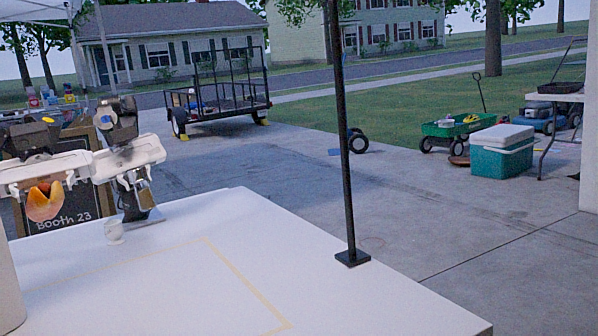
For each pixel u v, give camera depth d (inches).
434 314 30.94
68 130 114.49
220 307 34.48
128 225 52.95
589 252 101.44
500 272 96.79
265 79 288.99
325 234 45.71
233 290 36.75
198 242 46.99
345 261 38.73
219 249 44.77
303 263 40.08
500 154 152.64
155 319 33.80
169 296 36.87
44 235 53.73
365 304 32.91
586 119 117.51
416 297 33.14
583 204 122.76
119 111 49.15
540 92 141.31
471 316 30.33
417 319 30.58
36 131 36.39
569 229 113.41
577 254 101.08
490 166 156.62
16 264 46.33
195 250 45.12
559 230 113.40
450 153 184.32
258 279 38.09
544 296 86.88
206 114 274.36
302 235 46.04
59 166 37.06
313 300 34.11
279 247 43.81
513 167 157.09
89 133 115.78
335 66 35.52
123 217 55.43
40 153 37.75
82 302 37.40
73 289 39.78
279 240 45.41
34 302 38.26
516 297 87.41
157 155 48.80
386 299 33.27
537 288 89.69
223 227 50.37
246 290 36.54
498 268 98.47
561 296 86.37
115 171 46.34
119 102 48.73
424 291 33.81
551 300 85.44
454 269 99.85
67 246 49.63
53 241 51.53
